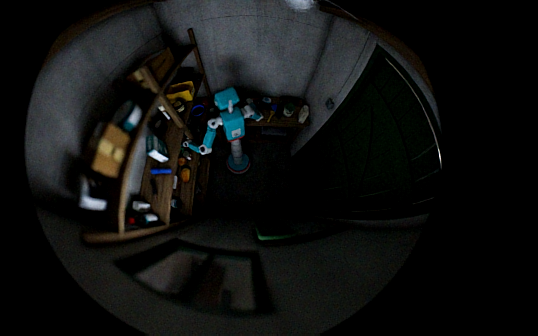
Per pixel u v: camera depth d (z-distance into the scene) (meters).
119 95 0.488
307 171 1.454
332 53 0.609
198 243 0.510
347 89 0.577
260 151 2.064
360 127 0.553
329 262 0.202
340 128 0.807
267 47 0.881
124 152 0.387
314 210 1.080
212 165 1.890
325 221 0.636
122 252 0.181
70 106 0.162
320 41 0.653
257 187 1.815
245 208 1.693
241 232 0.800
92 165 0.226
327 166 1.006
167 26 0.631
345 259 0.167
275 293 0.135
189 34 0.732
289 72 1.110
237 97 0.755
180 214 0.969
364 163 0.496
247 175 1.911
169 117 0.907
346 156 0.724
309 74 1.063
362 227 0.332
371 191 0.394
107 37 0.210
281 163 1.940
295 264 0.273
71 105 0.167
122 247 0.209
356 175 0.579
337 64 0.603
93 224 0.208
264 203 1.698
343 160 0.742
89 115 0.297
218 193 1.825
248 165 1.853
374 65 0.250
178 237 0.530
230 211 1.691
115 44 0.298
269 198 1.723
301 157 1.640
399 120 0.186
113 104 0.456
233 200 1.762
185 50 0.798
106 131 0.285
